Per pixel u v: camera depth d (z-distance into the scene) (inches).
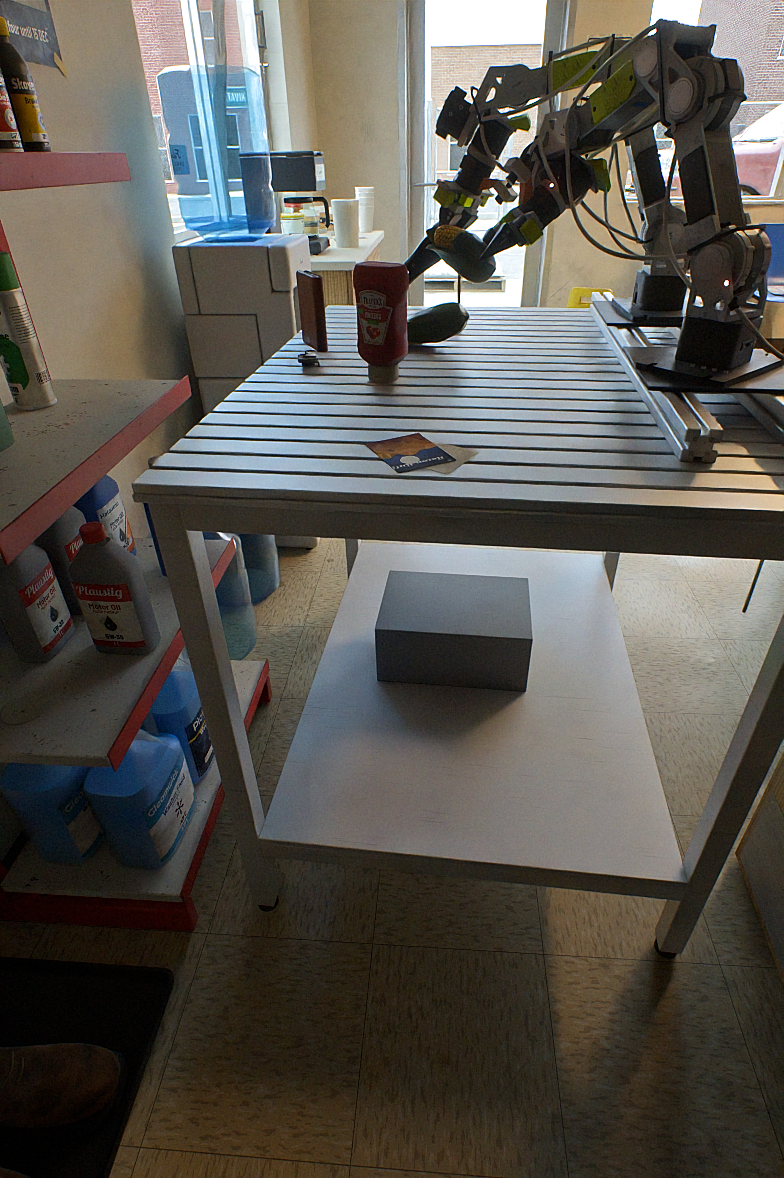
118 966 42.77
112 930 45.96
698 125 30.39
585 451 29.97
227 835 52.31
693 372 32.52
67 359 54.65
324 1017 41.13
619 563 86.05
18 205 47.87
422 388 38.01
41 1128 35.55
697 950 44.25
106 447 36.34
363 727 49.81
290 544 89.04
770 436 30.94
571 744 48.09
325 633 74.30
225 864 50.16
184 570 30.03
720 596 79.37
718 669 68.22
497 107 42.22
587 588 65.24
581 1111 36.88
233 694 35.83
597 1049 39.44
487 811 43.29
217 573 51.59
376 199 159.82
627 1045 39.59
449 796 44.34
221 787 50.38
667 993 42.01
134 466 67.03
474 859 40.35
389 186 158.06
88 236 57.29
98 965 42.84
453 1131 36.21
